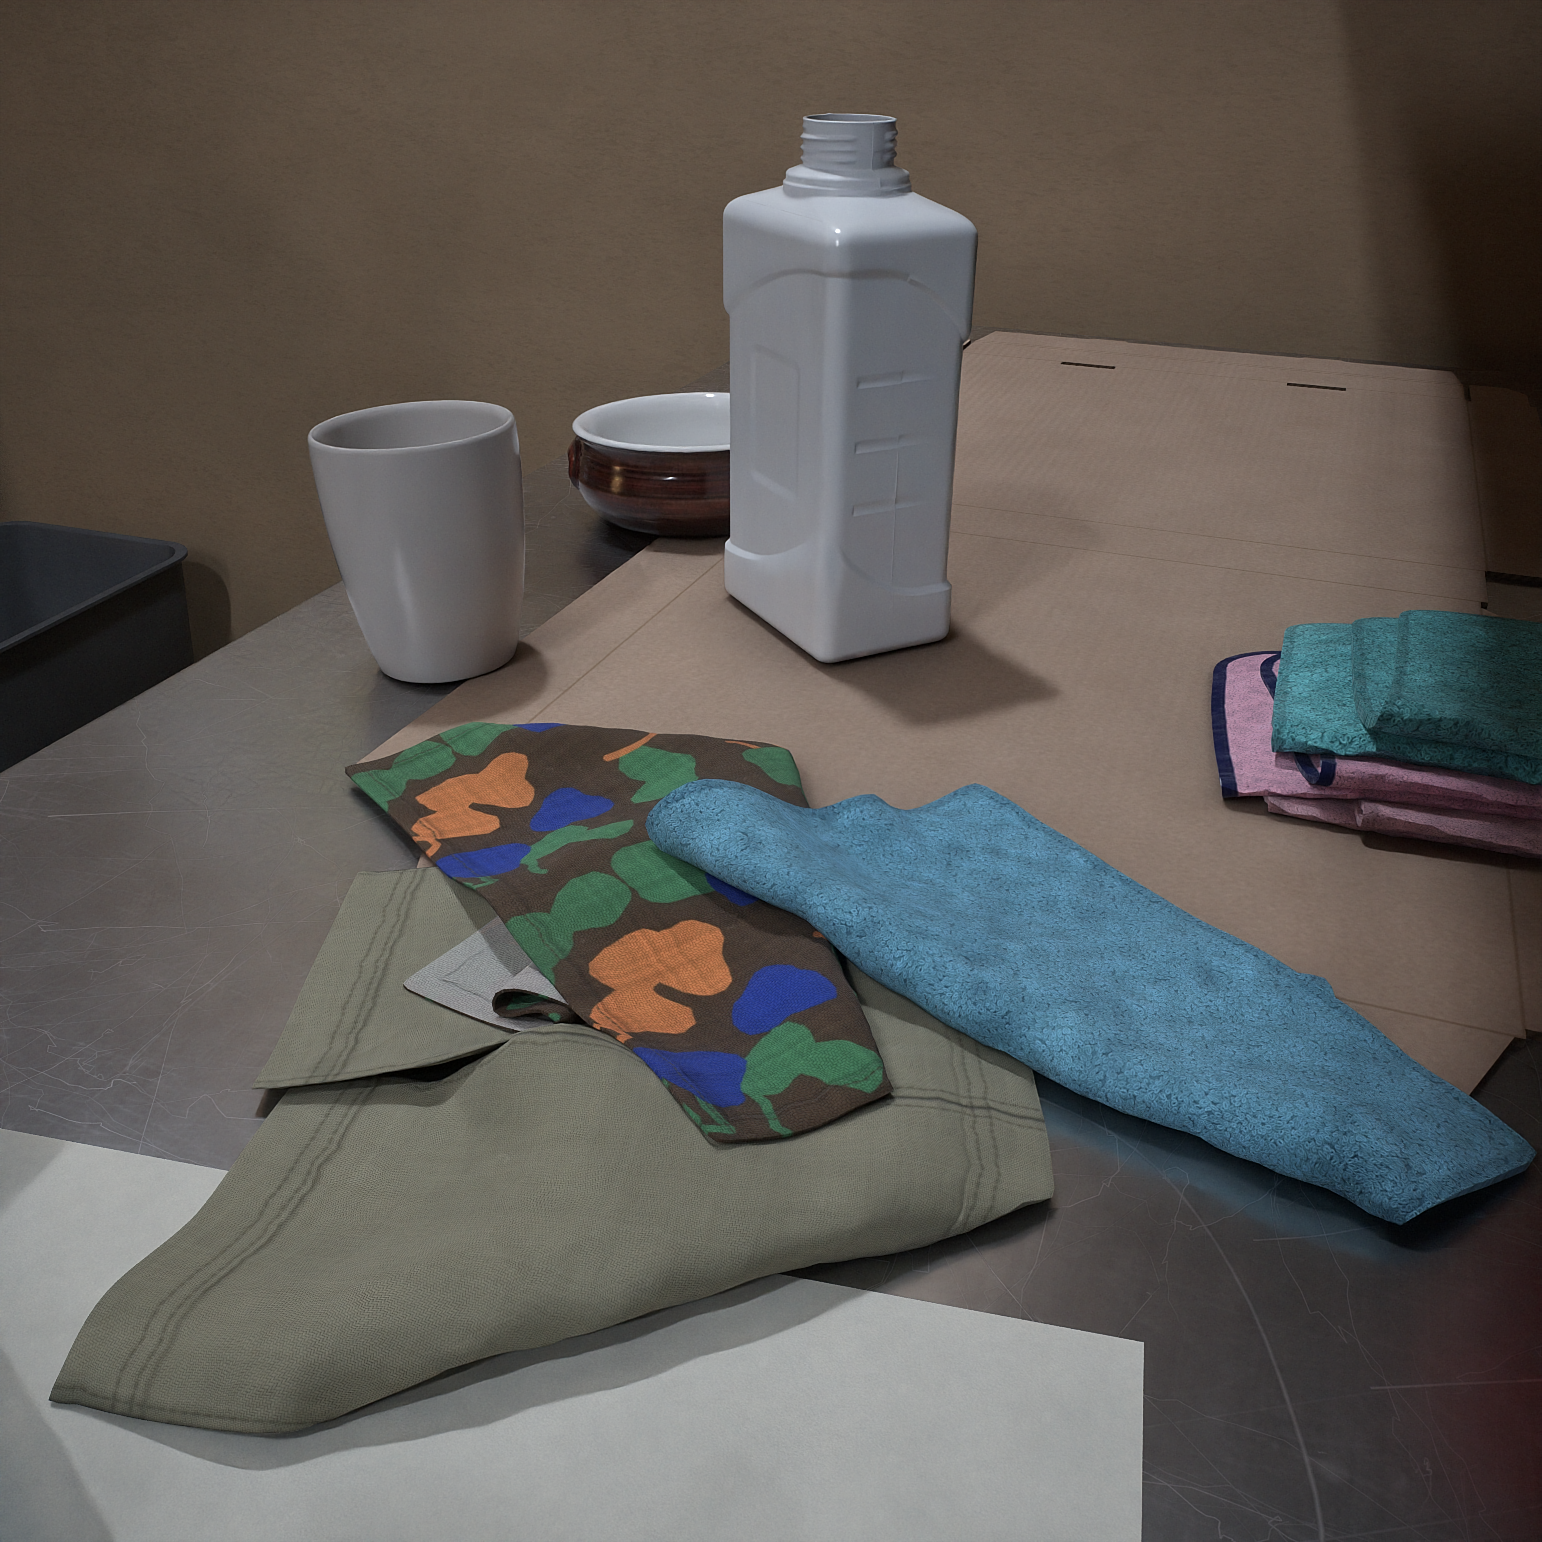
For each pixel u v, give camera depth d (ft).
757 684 2.007
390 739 1.854
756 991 1.357
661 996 1.360
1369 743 1.697
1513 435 3.126
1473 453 3.006
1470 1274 1.122
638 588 2.311
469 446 1.852
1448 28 3.682
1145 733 1.889
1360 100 3.817
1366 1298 1.100
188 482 5.791
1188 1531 0.935
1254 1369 1.043
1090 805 1.725
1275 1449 0.987
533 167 4.704
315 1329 0.990
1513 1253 1.140
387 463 1.824
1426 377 3.568
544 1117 1.176
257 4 4.794
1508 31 3.641
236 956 1.464
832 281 1.812
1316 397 3.390
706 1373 1.035
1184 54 3.914
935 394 1.938
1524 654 1.841
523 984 1.346
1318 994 1.371
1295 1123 1.190
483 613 1.963
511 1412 1.005
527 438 5.154
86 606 5.168
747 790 1.527
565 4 4.438
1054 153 4.136
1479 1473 0.973
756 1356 1.048
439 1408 1.008
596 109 4.547
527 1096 1.198
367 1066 1.274
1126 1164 1.221
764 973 1.374
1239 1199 1.188
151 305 5.477
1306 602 2.287
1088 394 3.393
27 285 5.643
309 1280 1.050
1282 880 1.587
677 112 4.462
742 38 4.299
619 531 2.572
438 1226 1.097
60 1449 0.977
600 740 1.757
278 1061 1.302
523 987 1.341
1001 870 1.570
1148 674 2.048
